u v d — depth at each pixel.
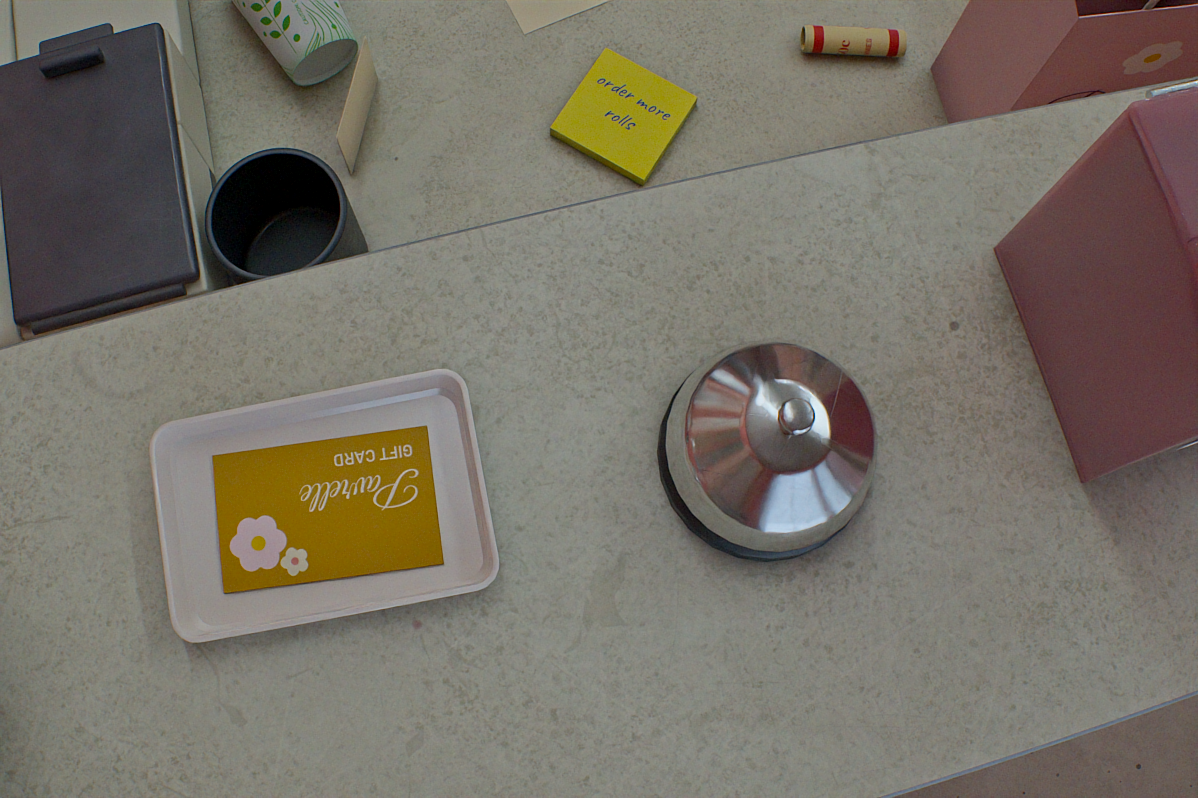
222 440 0.444
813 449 0.399
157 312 0.457
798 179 0.477
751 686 0.430
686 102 0.801
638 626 0.434
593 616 0.435
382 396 0.445
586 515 0.443
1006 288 0.469
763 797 0.421
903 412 0.455
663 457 0.440
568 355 0.457
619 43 0.823
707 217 0.472
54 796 0.413
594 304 0.462
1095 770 1.449
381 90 0.810
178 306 0.458
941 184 0.479
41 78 0.698
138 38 0.705
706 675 0.431
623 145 0.793
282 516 0.436
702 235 0.470
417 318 0.459
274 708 0.423
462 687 0.427
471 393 0.453
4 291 0.678
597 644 0.432
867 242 0.472
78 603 0.430
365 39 0.756
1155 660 0.435
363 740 0.422
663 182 0.799
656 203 0.473
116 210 0.678
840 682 0.431
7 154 0.685
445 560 0.436
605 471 0.447
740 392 0.407
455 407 0.449
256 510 0.436
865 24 0.833
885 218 0.474
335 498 0.438
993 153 0.483
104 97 0.695
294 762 0.419
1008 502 0.448
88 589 0.431
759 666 0.432
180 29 0.768
